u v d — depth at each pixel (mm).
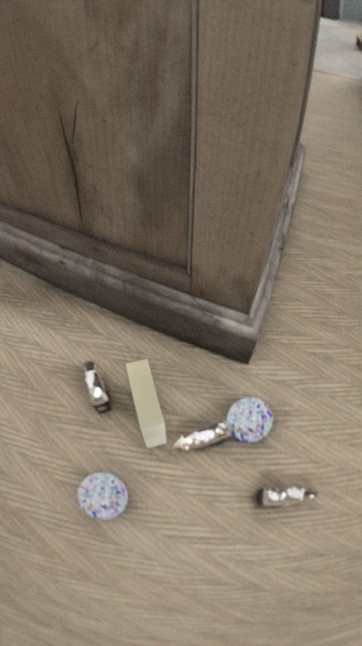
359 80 1950
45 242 656
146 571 295
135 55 352
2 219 701
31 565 282
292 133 318
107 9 330
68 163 509
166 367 564
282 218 698
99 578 280
